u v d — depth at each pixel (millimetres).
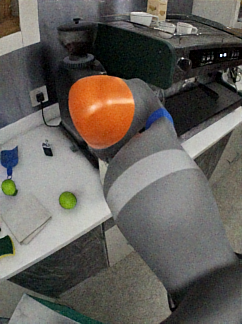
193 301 155
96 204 727
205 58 699
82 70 664
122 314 1181
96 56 883
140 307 1222
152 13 735
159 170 235
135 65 719
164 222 215
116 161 266
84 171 820
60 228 657
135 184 237
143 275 1388
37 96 861
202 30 848
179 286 230
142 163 245
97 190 766
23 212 671
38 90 868
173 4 976
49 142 919
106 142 386
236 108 1113
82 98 321
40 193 741
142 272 1404
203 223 223
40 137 939
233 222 1685
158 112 335
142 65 692
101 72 700
